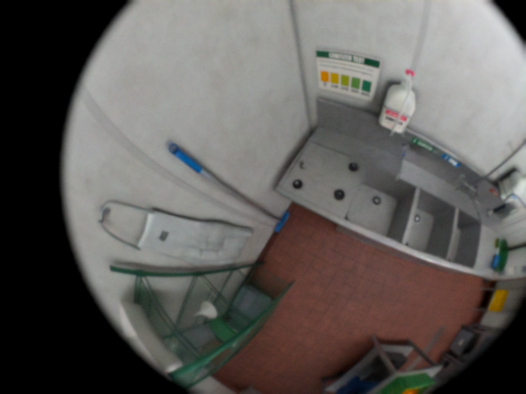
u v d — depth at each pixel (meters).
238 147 0.657
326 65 0.683
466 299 0.678
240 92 0.519
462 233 0.796
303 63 0.749
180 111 0.325
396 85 0.530
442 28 0.197
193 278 0.518
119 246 0.141
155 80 0.190
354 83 0.705
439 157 0.713
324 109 0.966
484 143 0.420
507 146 0.272
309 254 1.504
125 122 0.150
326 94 0.896
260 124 0.729
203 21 0.195
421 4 0.162
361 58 0.552
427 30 0.254
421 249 0.873
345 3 0.325
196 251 0.533
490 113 0.288
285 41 0.554
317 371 0.609
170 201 0.389
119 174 0.165
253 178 0.867
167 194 0.371
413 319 0.865
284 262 1.479
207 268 0.676
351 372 0.463
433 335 0.569
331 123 1.054
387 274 1.272
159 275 0.287
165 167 0.340
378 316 1.019
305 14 0.442
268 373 0.550
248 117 0.632
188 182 0.456
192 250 0.509
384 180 1.002
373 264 1.360
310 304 1.211
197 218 0.545
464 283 0.855
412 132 0.730
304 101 1.018
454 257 0.744
